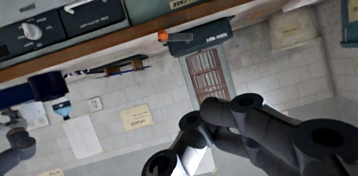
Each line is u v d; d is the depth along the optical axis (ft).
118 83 3.771
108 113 3.853
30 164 4.076
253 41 3.544
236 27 3.200
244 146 0.299
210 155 3.836
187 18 1.586
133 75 3.736
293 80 3.587
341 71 3.274
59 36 1.753
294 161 0.185
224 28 1.880
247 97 0.272
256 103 0.253
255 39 3.538
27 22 1.754
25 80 2.013
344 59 3.139
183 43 1.917
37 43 1.772
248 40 3.546
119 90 3.786
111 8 1.700
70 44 1.768
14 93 2.173
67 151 3.996
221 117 0.287
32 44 1.773
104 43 1.647
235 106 0.268
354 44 1.210
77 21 1.729
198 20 1.666
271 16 2.814
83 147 3.959
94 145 3.941
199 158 0.305
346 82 3.239
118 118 3.854
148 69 3.707
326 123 0.177
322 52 3.502
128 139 3.894
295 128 0.187
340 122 0.171
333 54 3.334
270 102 3.657
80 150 3.970
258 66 3.591
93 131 3.907
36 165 4.071
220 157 3.836
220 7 1.563
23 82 2.104
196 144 0.301
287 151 0.187
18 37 1.772
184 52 1.957
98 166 3.998
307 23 2.554
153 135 3.856
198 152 0.299
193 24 1.779
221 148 0.337
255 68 3.598
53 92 1.901
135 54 2.662
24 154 2.000
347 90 3.269
